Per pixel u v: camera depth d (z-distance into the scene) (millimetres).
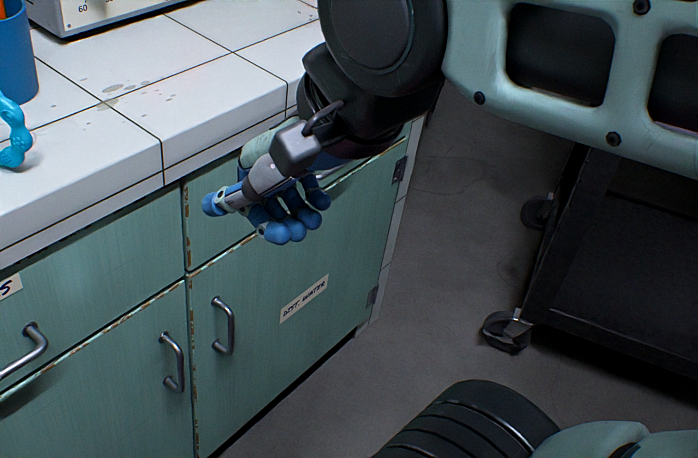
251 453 1384
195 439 1189
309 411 1476
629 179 2333
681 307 1593
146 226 794
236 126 821
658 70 239
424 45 290
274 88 845
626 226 1803
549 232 1728
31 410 797
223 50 899
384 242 1418
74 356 809
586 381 1641
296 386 1520
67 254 717
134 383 940
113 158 697
